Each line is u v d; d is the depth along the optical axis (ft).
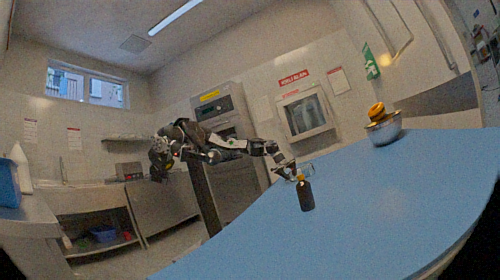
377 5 3.193
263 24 8.635
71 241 3.028
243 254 0.939
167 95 10.604
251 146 3.351
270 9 8.603
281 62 7.937
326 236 0.836
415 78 2.396
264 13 8.713
